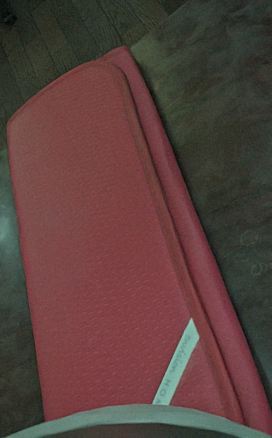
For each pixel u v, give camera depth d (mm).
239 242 369
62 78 500
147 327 337
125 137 421
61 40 1700
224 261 368
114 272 369
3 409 410
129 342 339
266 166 383
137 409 99
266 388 319
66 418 60
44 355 375
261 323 337
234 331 323
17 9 1920
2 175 531
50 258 410
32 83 1681
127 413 59
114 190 403
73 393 345
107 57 491
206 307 335
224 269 366
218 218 385
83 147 442
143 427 54
